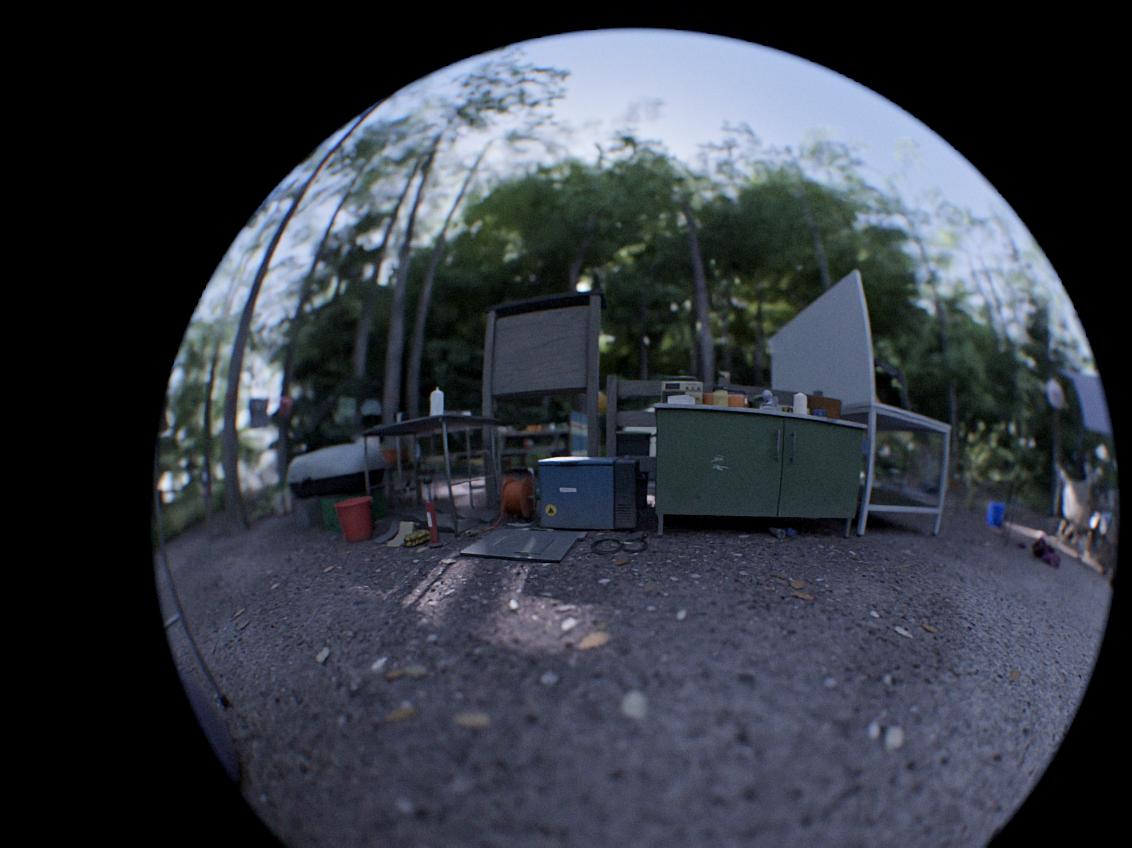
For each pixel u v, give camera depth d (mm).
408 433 1807
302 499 1419
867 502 1451
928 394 7016
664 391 1546
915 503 1503
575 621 778
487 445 2059
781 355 2475
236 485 975
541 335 1865
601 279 8653
